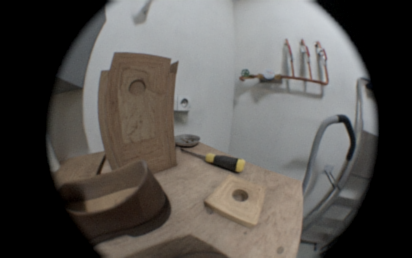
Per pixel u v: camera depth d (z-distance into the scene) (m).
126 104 0.104
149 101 0.135
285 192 0.120
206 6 0.237
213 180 0.175
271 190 0.135
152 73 0.122
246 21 0.402
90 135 0.123
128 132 0.116
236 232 0.067
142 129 0.136
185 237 0.057
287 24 0.198
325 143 0.267
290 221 0.058
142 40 0.167
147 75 0.117
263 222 0.074
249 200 0.106
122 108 0.100
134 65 0.091
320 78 0.224
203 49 0.388
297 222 0.050
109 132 0.088
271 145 0.555
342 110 0.146
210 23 0.336
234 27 0.505
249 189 0.129
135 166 0.085
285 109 0.456
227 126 0.727
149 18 0.119
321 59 0.163
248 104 0.636
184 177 0.175
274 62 0.421
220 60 0.505
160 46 0.234
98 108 0.064
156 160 0.167
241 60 0.587
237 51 0.584
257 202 0.100
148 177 0.068
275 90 0.477
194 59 0.375
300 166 0.401
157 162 0.169
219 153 0.297
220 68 0.525
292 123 0.435
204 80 0.461
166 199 0.091
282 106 0.467
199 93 0.460
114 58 0.057
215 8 0.284
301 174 0.390
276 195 0.120
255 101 0.594
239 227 0.074
